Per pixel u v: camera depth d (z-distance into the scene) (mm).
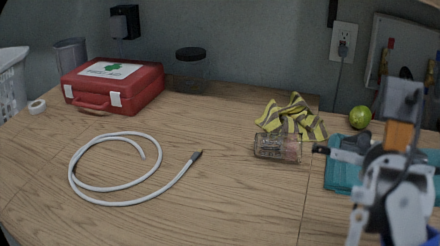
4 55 1035
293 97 787
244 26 861
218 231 464
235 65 932
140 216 485
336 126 736
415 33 697
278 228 468
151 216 487
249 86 932
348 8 741
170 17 917
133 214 488
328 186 537
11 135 680
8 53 1020
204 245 440
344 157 331
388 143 274
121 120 753
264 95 879
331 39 800
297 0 777
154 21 941
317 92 890
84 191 528
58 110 799
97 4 971
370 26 744
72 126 726
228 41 900
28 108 774
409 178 208
